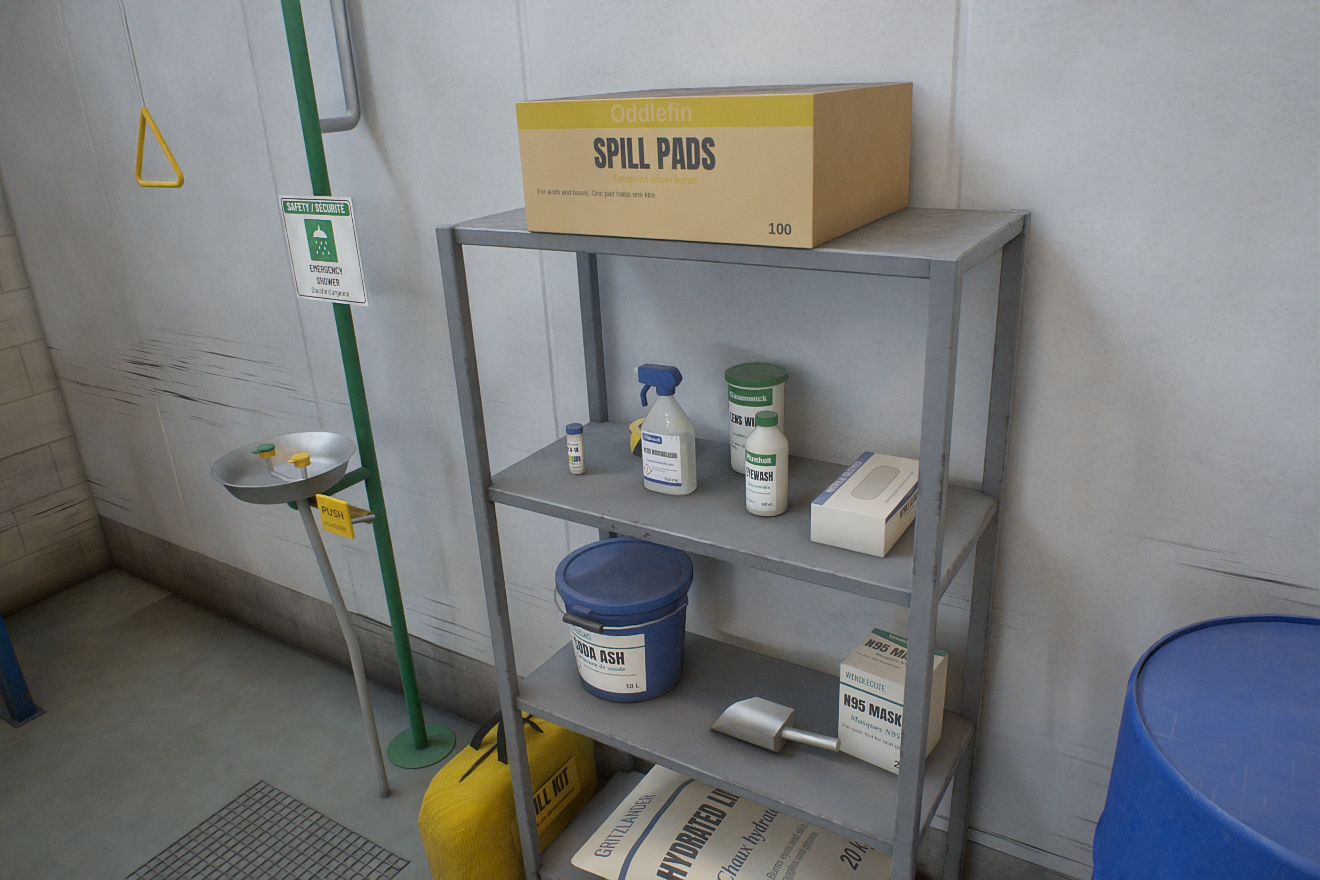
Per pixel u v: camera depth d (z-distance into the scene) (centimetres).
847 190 134.6
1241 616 140.2
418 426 252.7
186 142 264.6
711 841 204.0
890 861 204.8
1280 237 134.5
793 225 127.7
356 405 235.3
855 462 165.3
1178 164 138.4
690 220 136.0
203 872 235.2
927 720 145.3
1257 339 140.7
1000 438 161.7
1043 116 146.0
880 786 169.5
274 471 225.2
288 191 248.1
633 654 189.4
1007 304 153.2
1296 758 113.1
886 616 194.2
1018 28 143.5
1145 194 142.2
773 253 131.1
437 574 271.2
